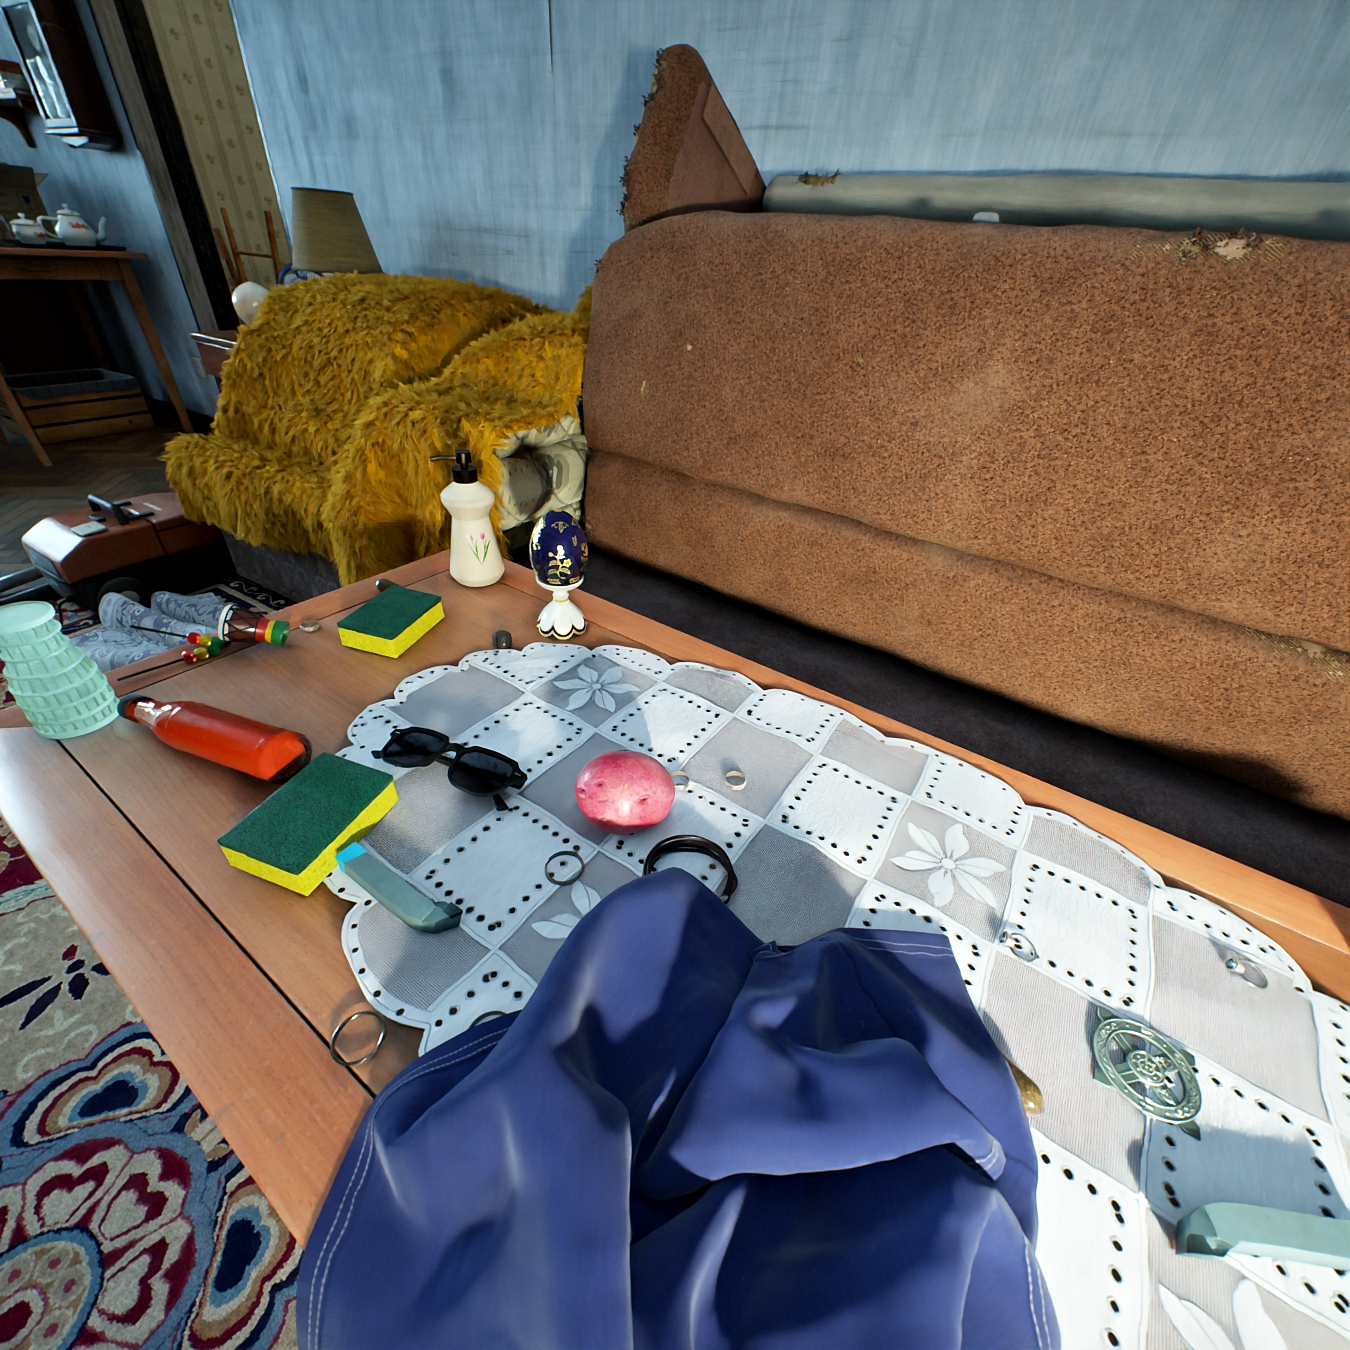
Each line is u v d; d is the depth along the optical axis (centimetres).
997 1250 27.5
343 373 138.7
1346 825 74.6
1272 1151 34.2
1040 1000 40.6
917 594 85.8
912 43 113.9
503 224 174.1
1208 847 71.9
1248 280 59.4
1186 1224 30.4
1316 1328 28.4
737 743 59.8
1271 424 60.6
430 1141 28.3
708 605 110.1
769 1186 30.4
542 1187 25.4
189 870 44.5
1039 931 44.7
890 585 87.6
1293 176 98.5
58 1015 81.6
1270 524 62.6
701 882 43.3
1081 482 70.2
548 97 151.7
